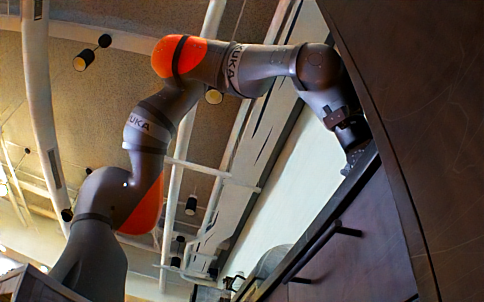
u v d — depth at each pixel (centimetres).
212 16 194.7
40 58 221.5
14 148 393.4
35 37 202.2
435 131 21.2
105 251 60.1
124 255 66.0
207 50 70.6
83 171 425.3
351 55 42.1
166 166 415.3
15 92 319.0
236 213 372.7
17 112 342.5
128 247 571.9
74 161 411.2
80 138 379.3
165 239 387.7
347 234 39.4
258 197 371.6
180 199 463.7
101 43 242.7
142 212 75.5
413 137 23.9
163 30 279.0
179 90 81.5
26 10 178.8
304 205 216.5
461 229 16.3
